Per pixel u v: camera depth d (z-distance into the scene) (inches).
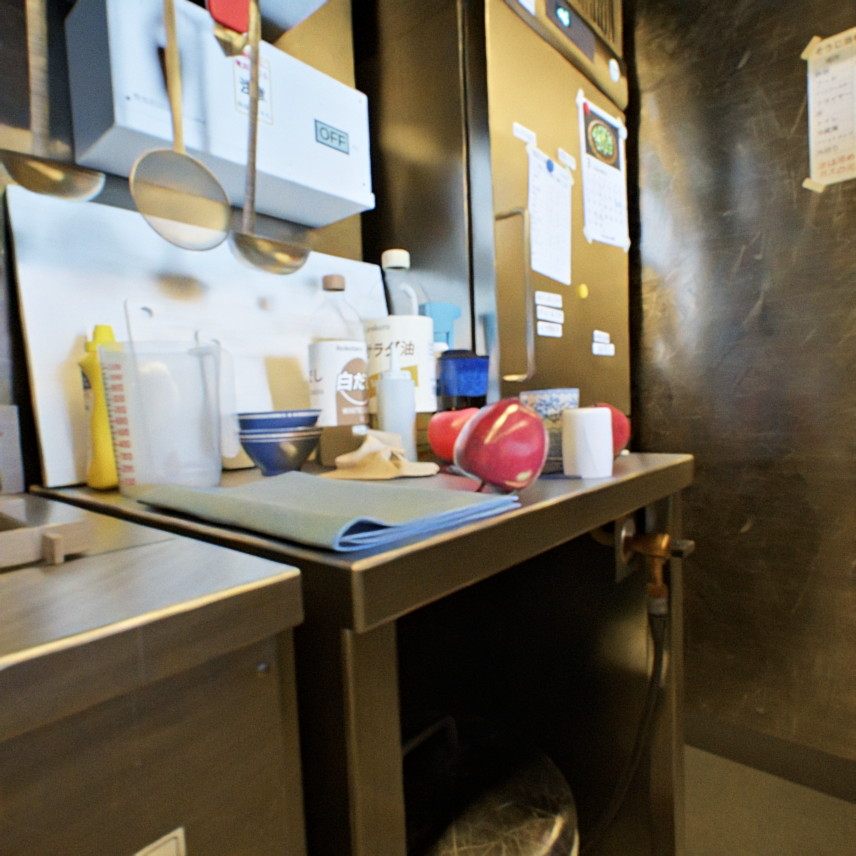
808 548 49.36
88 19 26.64
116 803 9.01
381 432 28.50
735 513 53.03
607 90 51.75
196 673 10.00
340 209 37.42
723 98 51.07
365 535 12.38
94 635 8.34
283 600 10.83
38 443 28.14
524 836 22.18
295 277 38.40
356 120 36.27
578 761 34.80
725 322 52.36
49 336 26.67
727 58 50.62
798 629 50.33
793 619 50.53
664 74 54.24
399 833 13.27
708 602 55.24
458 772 25.06
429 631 42.48
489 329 39.00
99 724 8.81
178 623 9.27
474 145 38.67
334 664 12.32
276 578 10.74
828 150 46.27
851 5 44.65
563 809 24.01
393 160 43.68
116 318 29.11
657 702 29.65
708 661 55.66
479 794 23.76
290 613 10.96
